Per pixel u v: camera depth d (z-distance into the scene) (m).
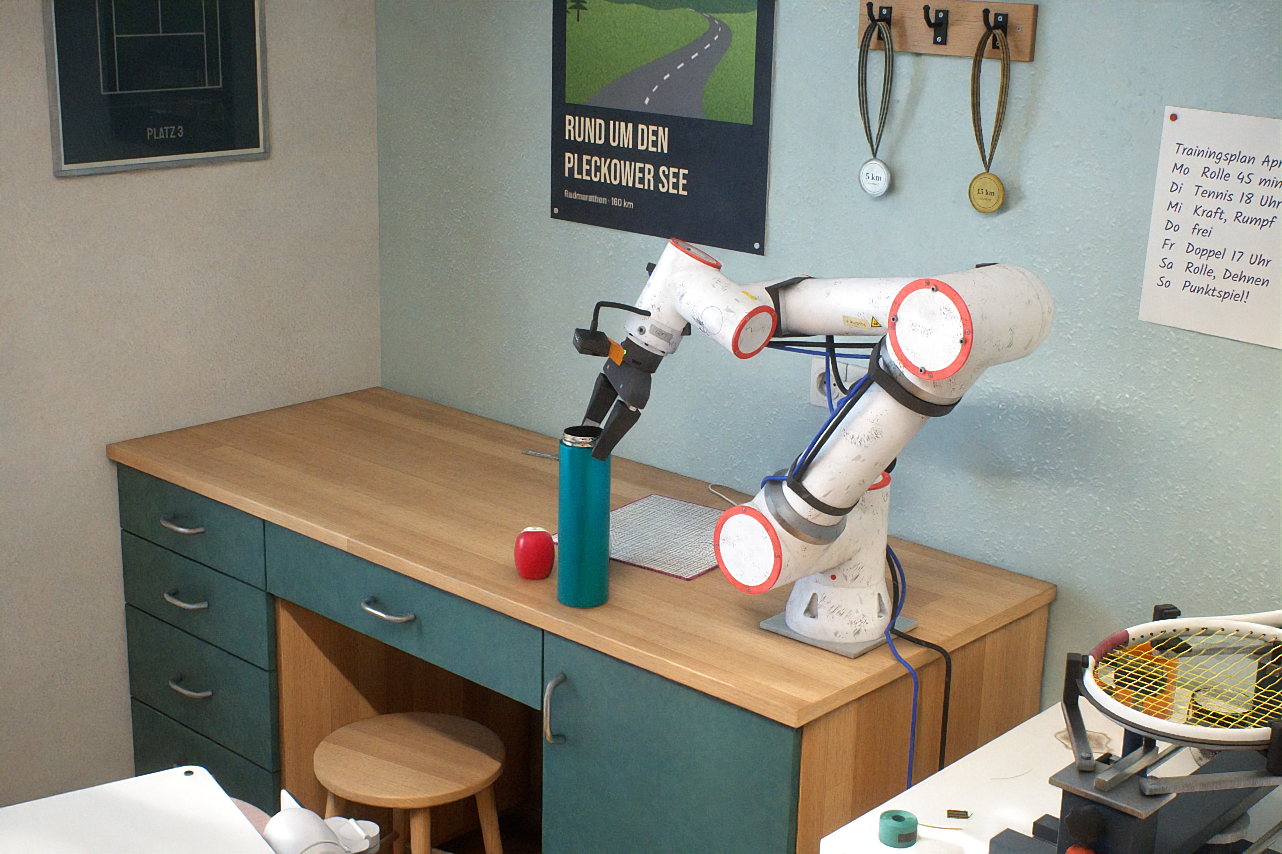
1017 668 2.631
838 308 2.312
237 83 3.271
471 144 3.363
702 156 2.973
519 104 3.255
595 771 2.493
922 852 2.067
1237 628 2.034
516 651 2.561
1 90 2.947
